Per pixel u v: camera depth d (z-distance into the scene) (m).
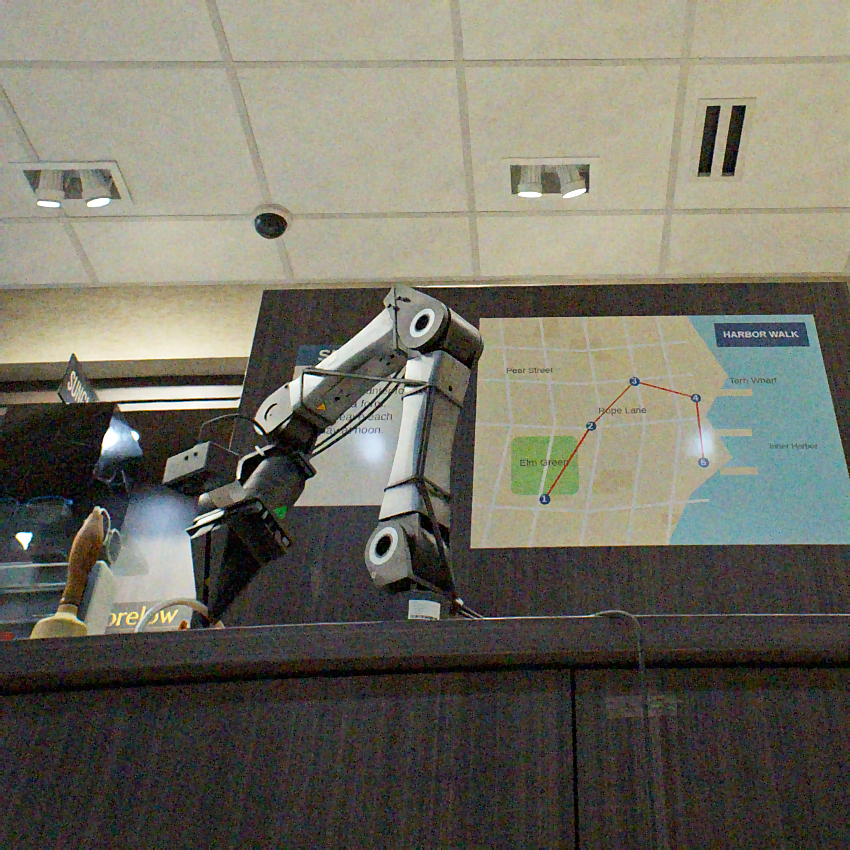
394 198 3.432
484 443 1.719
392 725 0.929
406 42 2.983
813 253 3.667
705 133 3.291
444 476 1.229
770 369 1.813
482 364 1.816
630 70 3.071
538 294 1.914
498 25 2.948
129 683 0.964
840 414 1.759
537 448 1.714
